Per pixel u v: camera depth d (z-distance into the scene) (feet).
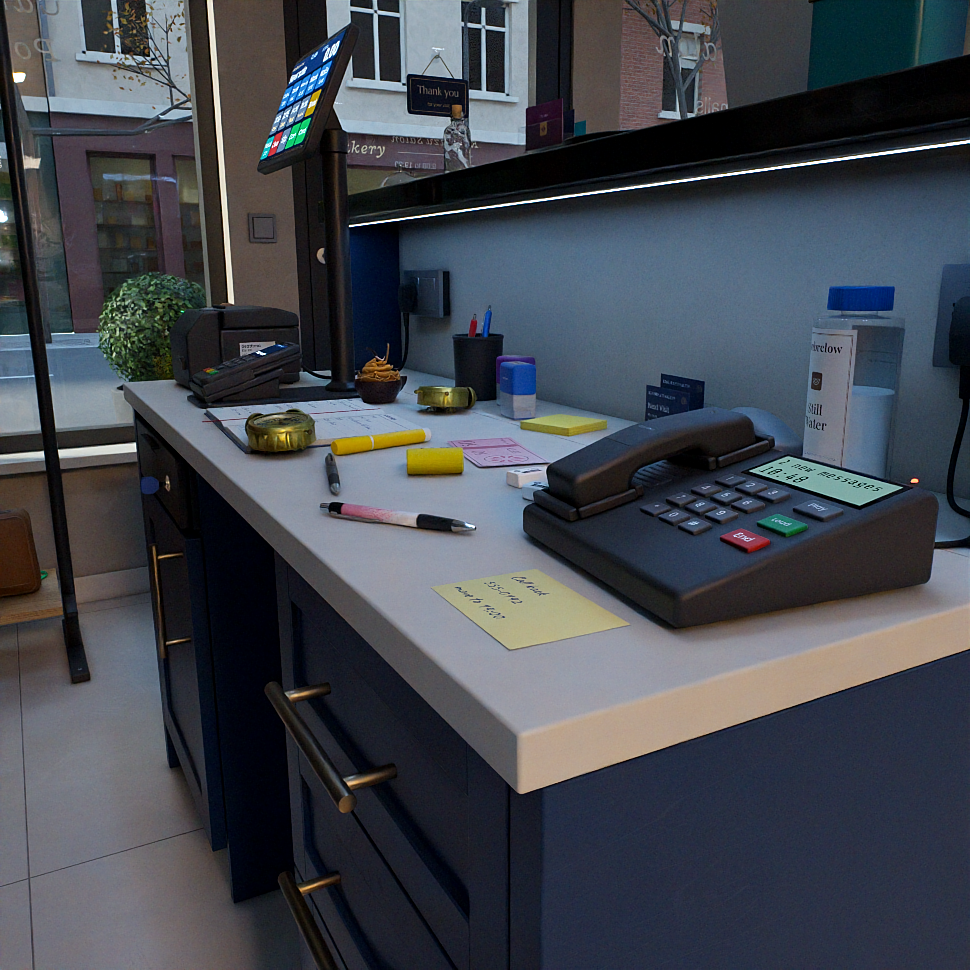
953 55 2.274
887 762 1.646
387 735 1.889
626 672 1.398
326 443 3.229
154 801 5.327
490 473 2.779
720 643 1.504
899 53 2.222
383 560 1.947
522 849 1.332
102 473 8.427
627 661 1.437
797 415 2.935
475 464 2.909
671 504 1.900
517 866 1.354
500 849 1.401
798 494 1.804
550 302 4.183
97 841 4.955
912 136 1.987
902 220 2.515
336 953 2.406
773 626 1.575
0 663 7.227
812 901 1.621
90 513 8.448
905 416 2.578
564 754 1.260
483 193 3.618
